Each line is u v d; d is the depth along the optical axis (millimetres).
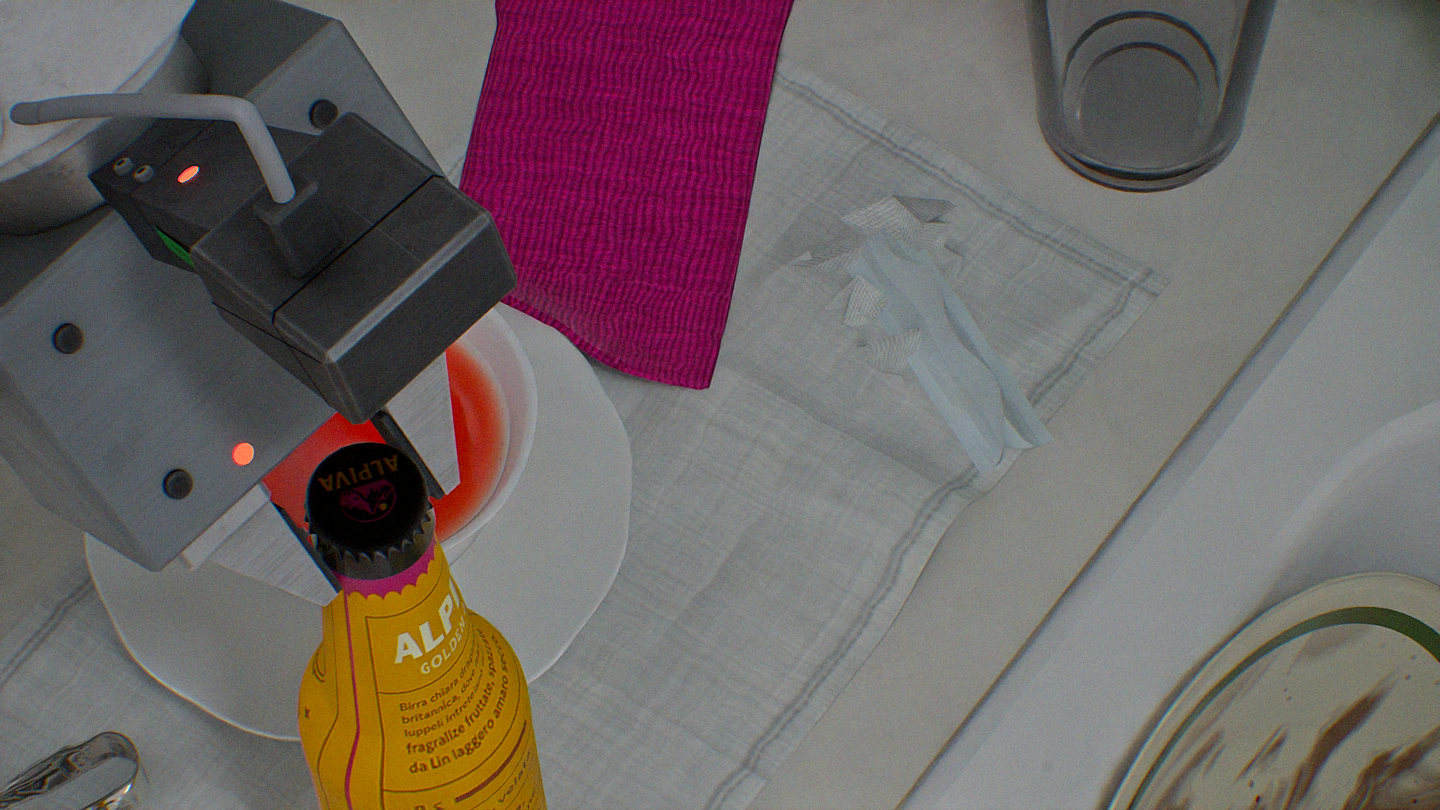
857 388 1203
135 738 1156
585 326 1203
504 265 795
